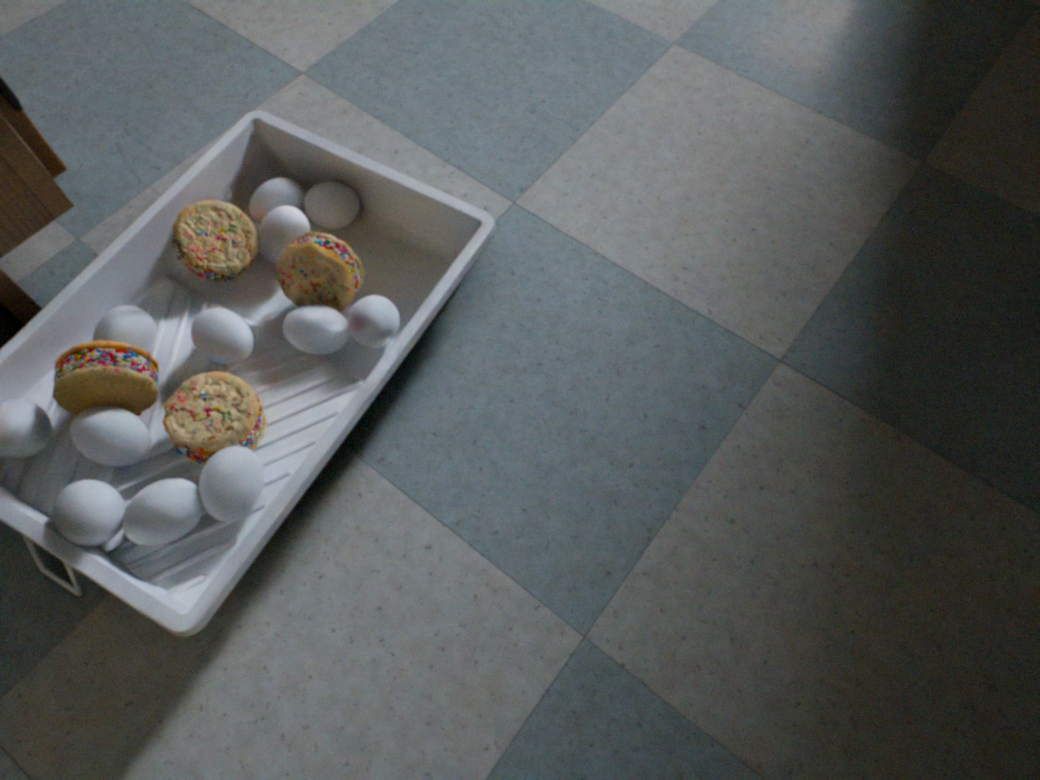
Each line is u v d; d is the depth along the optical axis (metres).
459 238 0.673
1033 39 0.839
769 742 0.503
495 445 0.605
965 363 0.643
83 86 0.803
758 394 0.629
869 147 0.765
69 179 0.741
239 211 0.658
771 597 0.548
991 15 0.860
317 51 0.832
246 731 0.505
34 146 0.569
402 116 0.785
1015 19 0.856
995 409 0.622
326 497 0.584
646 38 0.844
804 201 0.730
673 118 0.785
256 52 0.831
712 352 0.649
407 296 0.673
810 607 0.545
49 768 0.495
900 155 0.759
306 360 0.626
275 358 0.625
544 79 0.813
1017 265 0.693
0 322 0.660
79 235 0.707
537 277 0.687
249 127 0.691
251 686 0.518
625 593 0.549
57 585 0.551
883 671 0.525
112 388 0.542
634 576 0.555
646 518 0.576
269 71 0.817
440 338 0.655
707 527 0.573
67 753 0.499
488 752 0.499
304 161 0.707
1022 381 0.635
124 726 0.506
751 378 0.636
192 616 0.478
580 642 0.533
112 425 0.535
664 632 0.536
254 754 0.498
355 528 0.572
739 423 0.616
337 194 0.673
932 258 0.697
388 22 0.856
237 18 0.858
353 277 0.630
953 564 0.561
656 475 0.593
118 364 0.536
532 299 0.675
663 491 0.587
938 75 0.815
